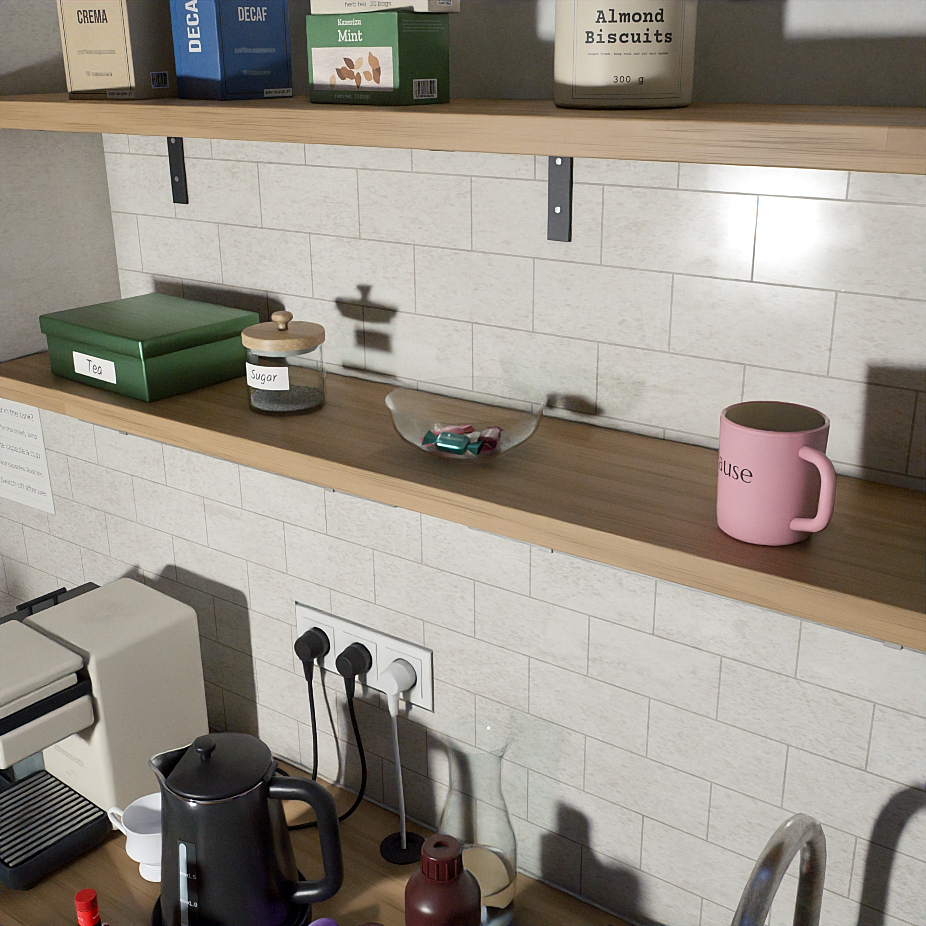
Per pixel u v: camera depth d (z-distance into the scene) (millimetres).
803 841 919
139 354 1179
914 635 748
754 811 1140
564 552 900
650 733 1189
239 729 1628
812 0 890
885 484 958
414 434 1095
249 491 1459
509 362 1156
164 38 1153
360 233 1222
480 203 1120
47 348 1419
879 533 862
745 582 811
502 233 1115
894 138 665
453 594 1299
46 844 1348
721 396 1028
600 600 1177
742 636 1089
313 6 970
